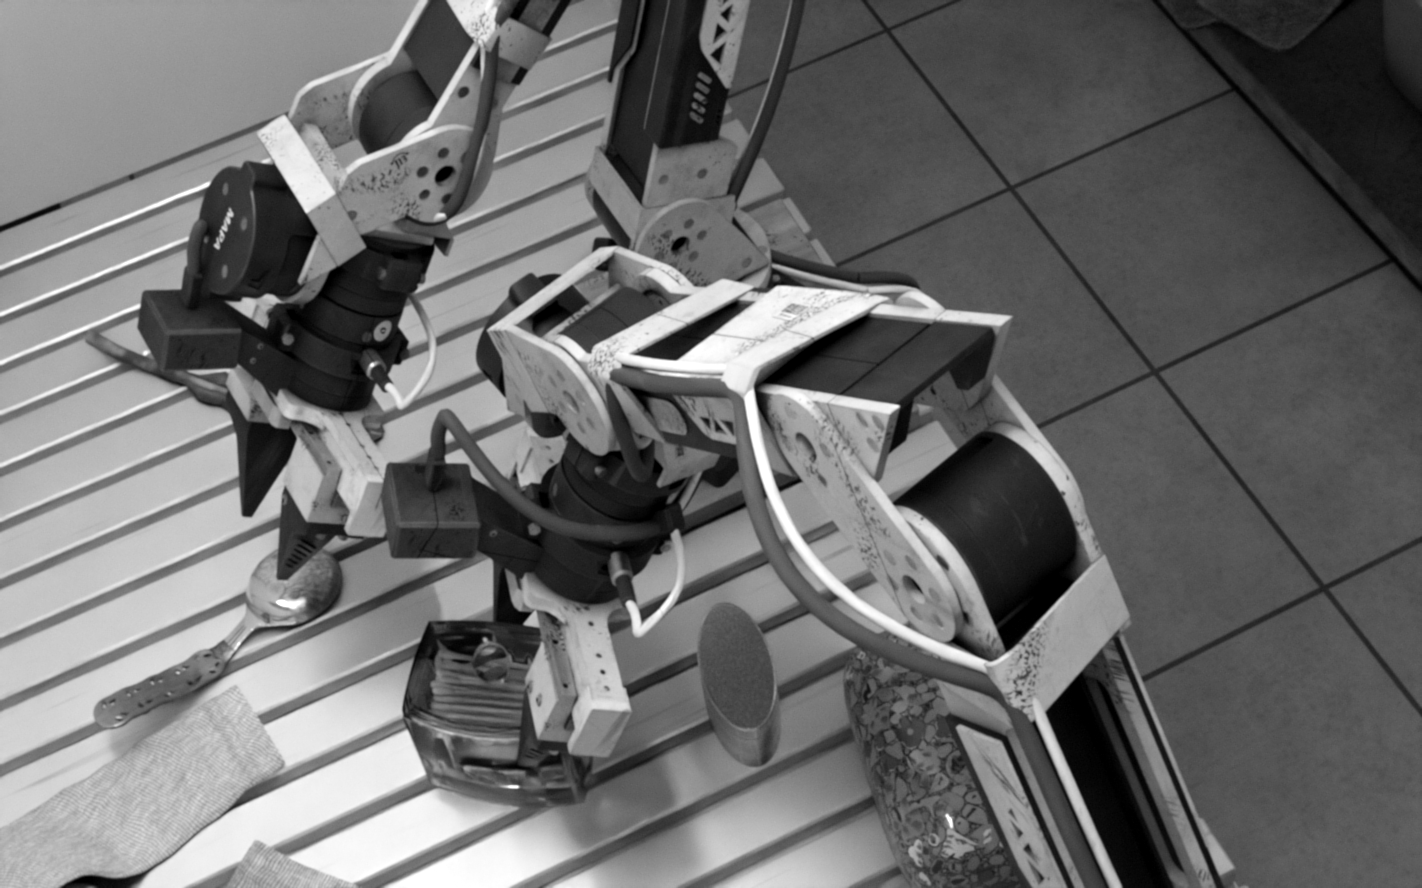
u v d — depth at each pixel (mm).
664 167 1188
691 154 1192
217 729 1239
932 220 2460
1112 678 833
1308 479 2186
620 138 1219
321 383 1160
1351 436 2213
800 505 1296
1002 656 773
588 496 1046
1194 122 2511
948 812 1089
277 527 1341
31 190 1511
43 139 1488
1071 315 2352
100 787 1224
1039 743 782
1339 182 2172
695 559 1280
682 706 1219
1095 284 2375
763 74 2639
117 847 1197
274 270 1095
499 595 1164
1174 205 2434
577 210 1468
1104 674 836
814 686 1217
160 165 2656
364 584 1295
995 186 2482
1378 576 2107
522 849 1174
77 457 1381
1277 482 2187
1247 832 1956
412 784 1208
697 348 892
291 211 1095
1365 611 2084
